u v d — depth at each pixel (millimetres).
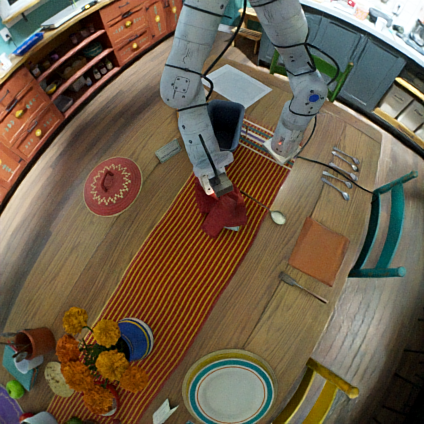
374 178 733
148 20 1784
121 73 2032
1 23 785
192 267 629
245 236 659
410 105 1404
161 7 1787
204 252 644
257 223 672
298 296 599
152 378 515
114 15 1414
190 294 602
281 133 637
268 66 2016
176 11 2006
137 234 664
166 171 737
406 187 1555
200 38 272
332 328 1207
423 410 733
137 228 670
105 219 680
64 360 275
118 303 589
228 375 515
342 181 719
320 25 1271
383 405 951
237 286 612
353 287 1293
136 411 472
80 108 1858
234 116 708
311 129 804
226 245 650
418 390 945
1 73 925
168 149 730
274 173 731
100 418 451
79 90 1833
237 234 661
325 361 1133
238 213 650
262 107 840
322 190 713
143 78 1976
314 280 613
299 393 537
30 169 1630
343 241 620
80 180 1573
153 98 1859
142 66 2059
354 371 1089
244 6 305
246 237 658
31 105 1296
